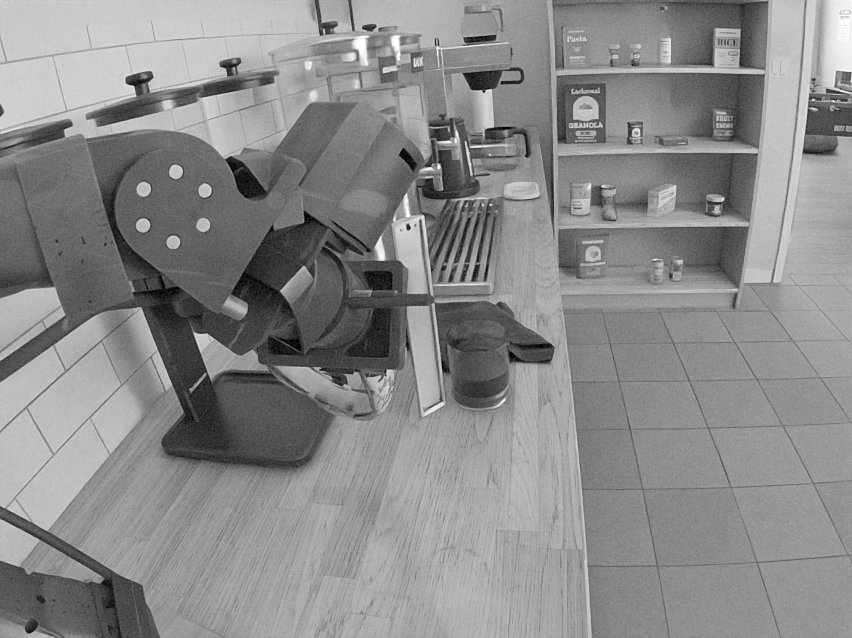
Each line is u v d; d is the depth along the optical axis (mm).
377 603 439
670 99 2364
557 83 2426
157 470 617
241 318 226
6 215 160
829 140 5281
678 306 2600
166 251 195
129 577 472
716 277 2603
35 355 171
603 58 2328
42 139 316
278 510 548
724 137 2275
